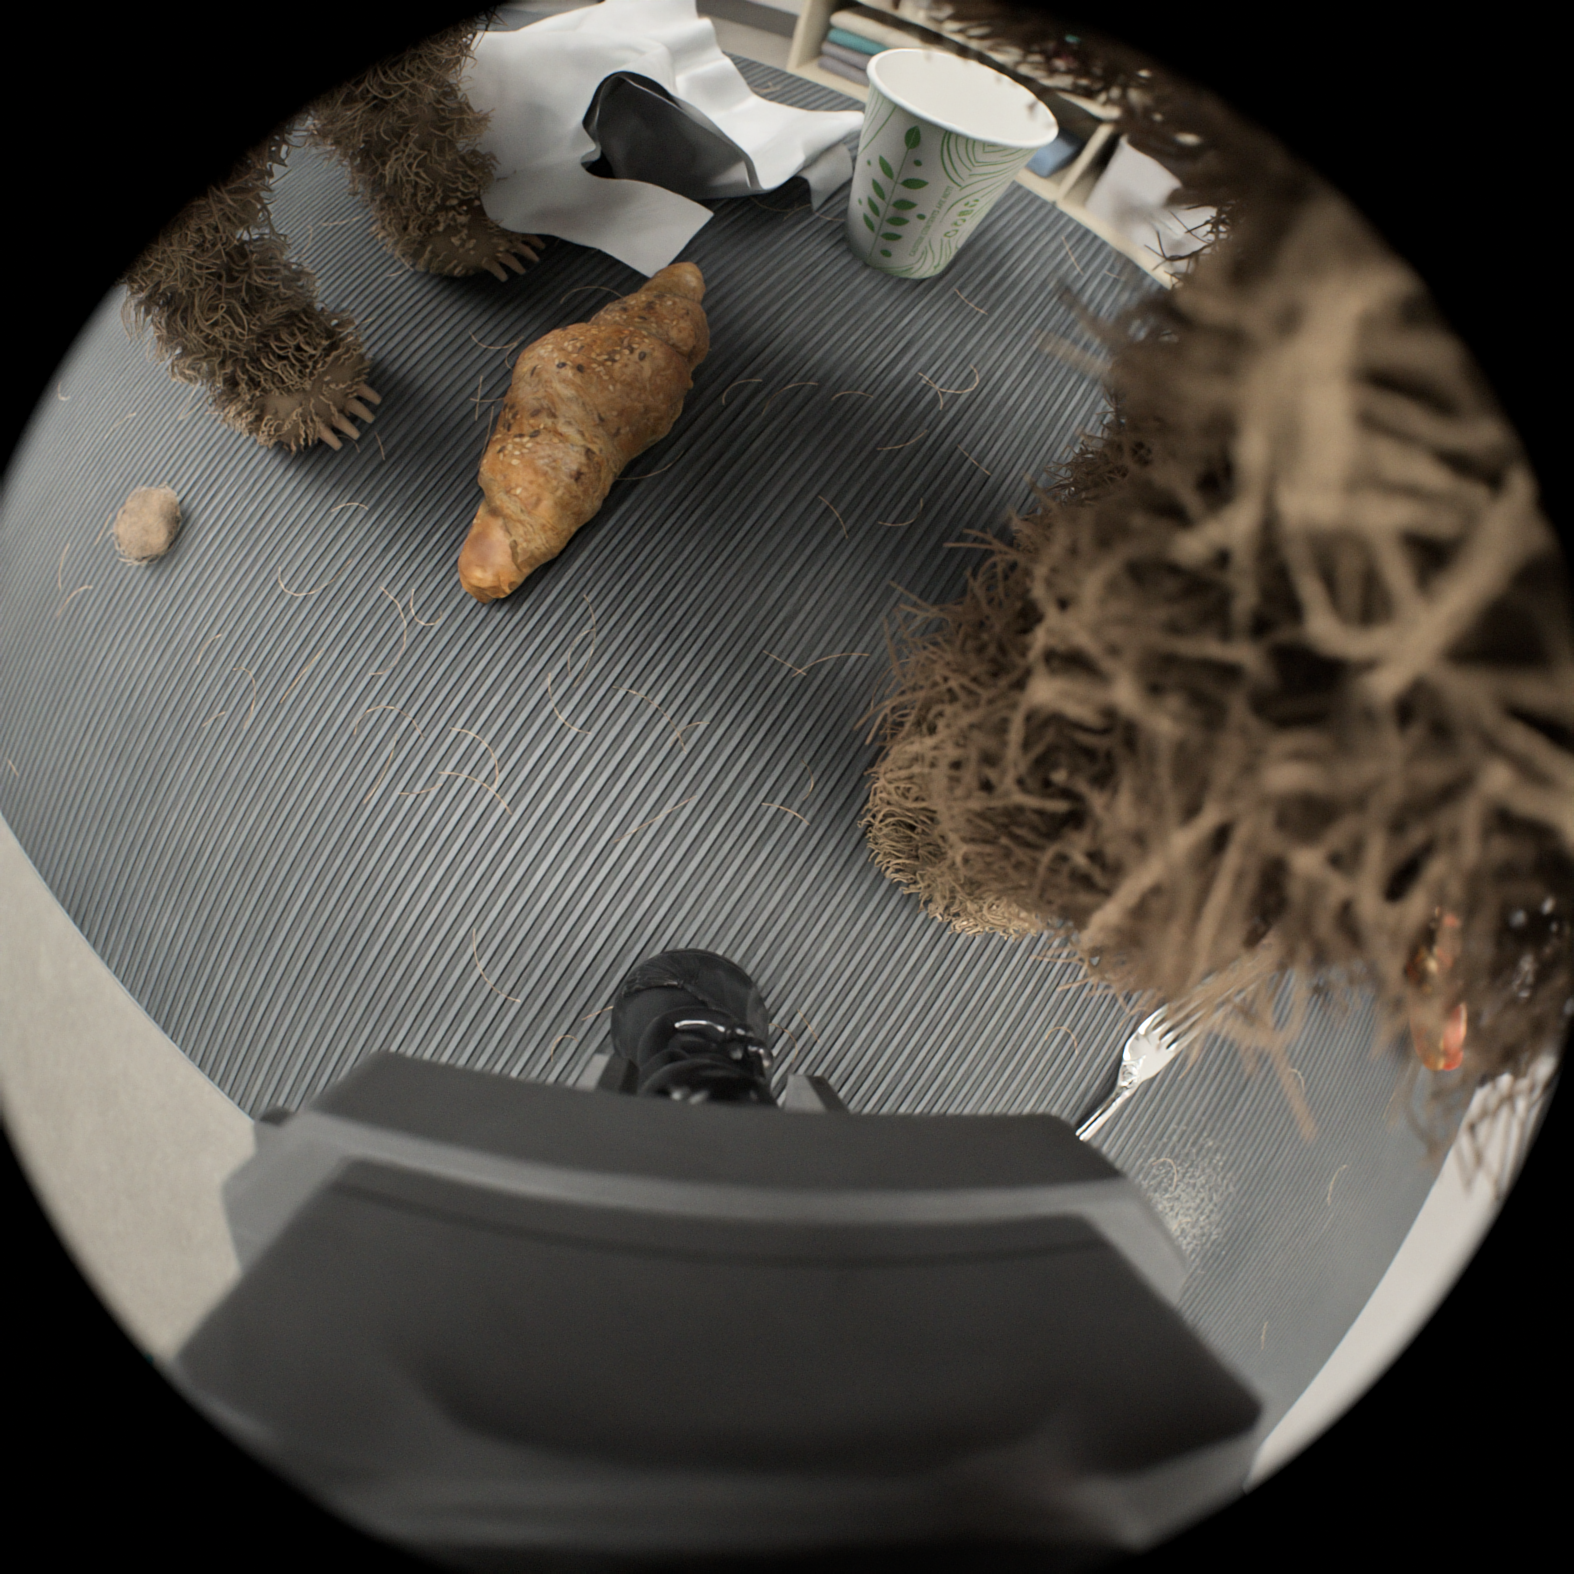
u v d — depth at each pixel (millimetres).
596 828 256
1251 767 57
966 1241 62
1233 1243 285
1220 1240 284
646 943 256
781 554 272
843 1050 263
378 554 250
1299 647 52
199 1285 890
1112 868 104
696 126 209
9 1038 848
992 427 290
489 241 240
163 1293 866
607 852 256
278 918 236
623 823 258
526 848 252
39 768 217
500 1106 76
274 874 237
